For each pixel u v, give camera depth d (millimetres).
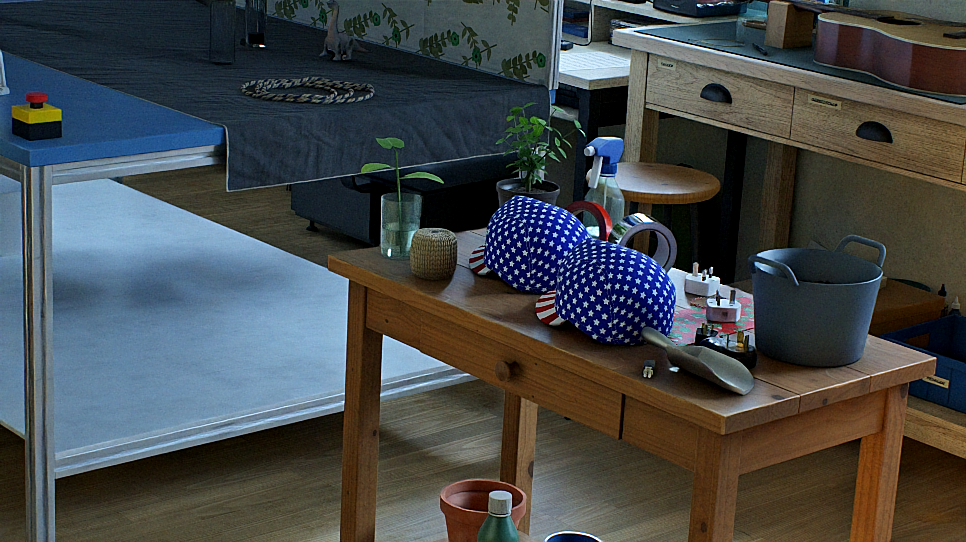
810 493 4369
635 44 4888
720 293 3162
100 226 5331
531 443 3592
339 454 4448
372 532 3388
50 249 3637
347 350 3302
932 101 4225
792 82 4515
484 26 4526
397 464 4408
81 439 3829
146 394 4090
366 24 4865
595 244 2936
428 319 3121
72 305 4645
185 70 4354
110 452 3837
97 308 4633
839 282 2939
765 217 5436
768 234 5436
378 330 3236
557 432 4654
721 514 2699
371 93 4172
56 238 5194
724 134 5625
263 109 3993
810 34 4821
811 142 4552
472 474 4374
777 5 4764
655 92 4917
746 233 5614
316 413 4159
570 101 5214
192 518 4064
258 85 4193
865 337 2856
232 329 4534
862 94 4365
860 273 2914
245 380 4204
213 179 6871
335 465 4383
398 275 3166
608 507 4233
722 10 5271
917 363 2872
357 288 3254
